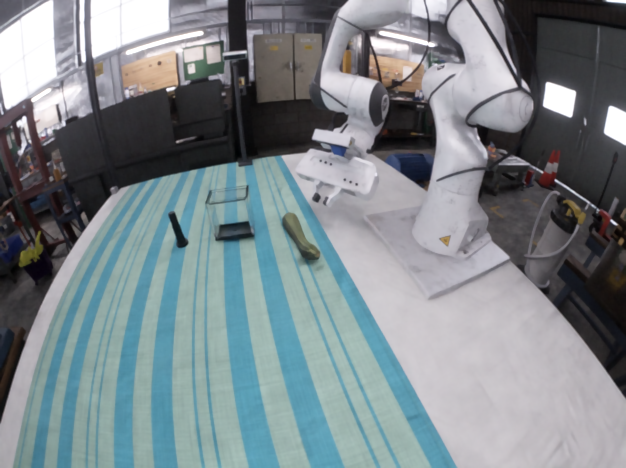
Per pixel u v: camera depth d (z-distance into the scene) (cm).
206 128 167.6
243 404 26.3
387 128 459.9
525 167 270.7
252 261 49.9
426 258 47.9
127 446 17.0
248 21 276.5
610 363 59.2
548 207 249.5
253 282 45.1
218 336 35.1
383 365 31.2
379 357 32.4
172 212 49.1
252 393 27.8
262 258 50.7
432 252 49.4
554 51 238.5
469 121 39.1
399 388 28.0
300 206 68.1
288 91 350.5
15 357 21.3
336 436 23.0
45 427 12.3
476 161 37.4
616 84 136.6
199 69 299.4
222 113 162.6
